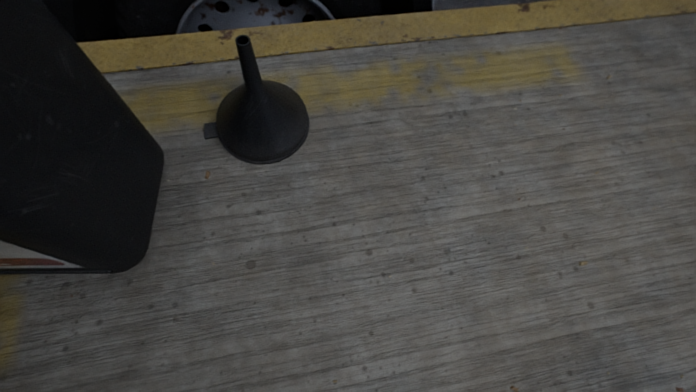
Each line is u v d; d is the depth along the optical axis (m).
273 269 0.402
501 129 0.492
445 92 0.510
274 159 0.449
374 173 0.454
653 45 0.572
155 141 0.410
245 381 0.358
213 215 0.421
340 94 0.497
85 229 0.286
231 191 0.433
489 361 0.380
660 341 0.399
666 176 0.481
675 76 0.549
